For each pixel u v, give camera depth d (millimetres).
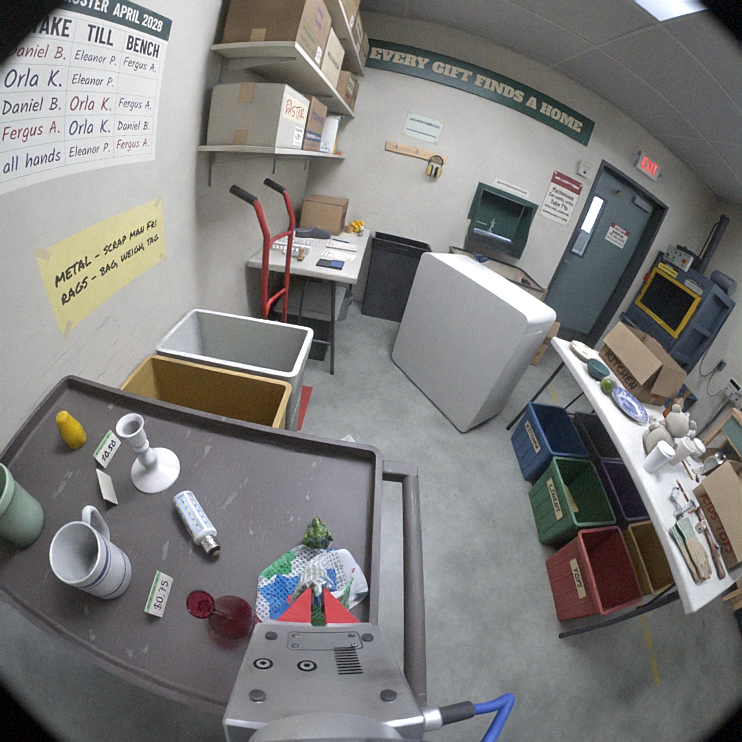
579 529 1185
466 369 1721
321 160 2090
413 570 374
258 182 1313
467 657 866
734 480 623
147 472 382
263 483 453
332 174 2170
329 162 2103
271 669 78
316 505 448
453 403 1867
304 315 1829
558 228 2348
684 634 824
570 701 668
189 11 324
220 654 241
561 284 2863
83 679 383
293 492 455
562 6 641
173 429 477
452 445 1780
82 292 473
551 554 1294
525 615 1026
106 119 336
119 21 187
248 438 511
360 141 1990
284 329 1060
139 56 304
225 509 400
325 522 429
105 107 314
